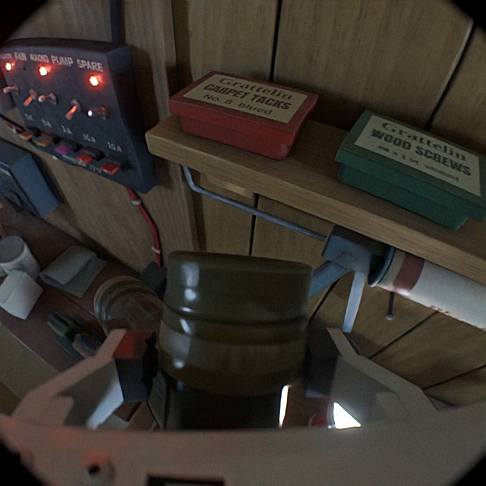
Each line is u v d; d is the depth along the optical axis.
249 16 0.202
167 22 0.222
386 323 0.412
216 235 0.452
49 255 0.721
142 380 0.083
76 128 0.330
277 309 0.072
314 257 0.378
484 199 0.143
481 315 0.237
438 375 0.452
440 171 0.154
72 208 0.612
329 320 0.483
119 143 0.313
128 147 0.311
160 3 0.205
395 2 0.154
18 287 0.572
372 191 0.175
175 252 0.081
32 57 0.269
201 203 0.408
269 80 0.237
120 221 0.537
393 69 0.185
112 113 0.281
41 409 0.057
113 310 0.176
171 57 0.248
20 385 1.175
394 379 0.072
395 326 0.407
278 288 0.071
